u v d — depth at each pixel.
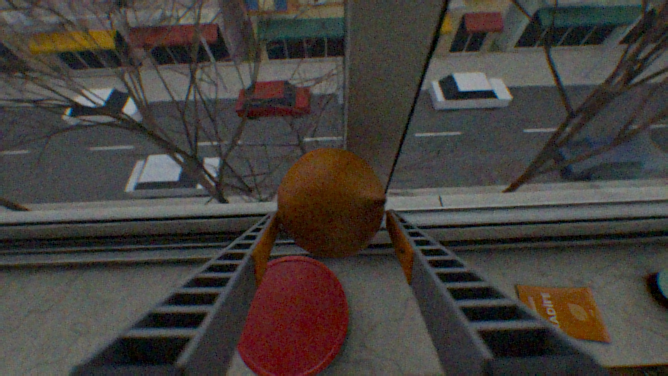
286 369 0.197
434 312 0.090
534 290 0.392
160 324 0.078
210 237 0.434
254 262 0.112
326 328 0.211
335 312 0.217
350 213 0.133
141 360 0.071
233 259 0.113
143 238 0.431
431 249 0.112
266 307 0.220
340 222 0.134
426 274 0.097
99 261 0.417
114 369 0.058
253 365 0.198
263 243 0.127
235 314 0.091
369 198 0.129
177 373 0.058
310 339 0.207
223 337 0.081
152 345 0.069
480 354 0.062
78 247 0.436
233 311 0.089
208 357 0.071
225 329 0.082
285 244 0.430
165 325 0.079
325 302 0.221
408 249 0.116
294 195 0.138
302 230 0.138
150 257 0.414
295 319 0.215
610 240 0.409
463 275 0.095
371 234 0.147
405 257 0.121
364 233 0.141
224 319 0.082
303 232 0.139
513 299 0.079
